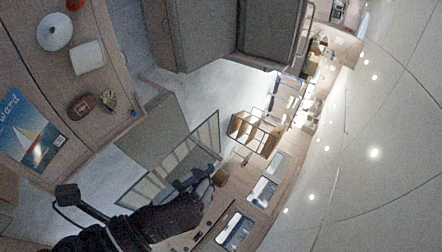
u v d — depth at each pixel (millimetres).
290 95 4129
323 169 2012
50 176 323
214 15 728
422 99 386
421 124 376
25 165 216
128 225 114
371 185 718
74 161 413
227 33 910
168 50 804
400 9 558
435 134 252
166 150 978
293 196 2818
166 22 638
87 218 1009
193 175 172
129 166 1306
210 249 2600
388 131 750
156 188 1865
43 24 127
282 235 1871
